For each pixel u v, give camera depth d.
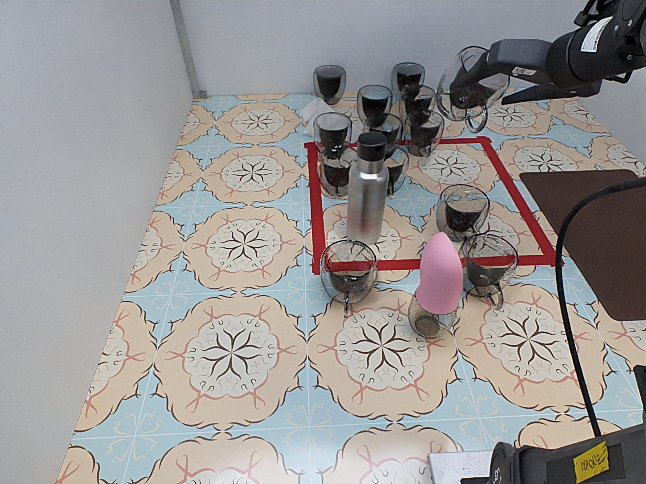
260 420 0.567
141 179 0.819
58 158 0.546
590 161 0.997
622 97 1.041
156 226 0.842
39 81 0.513
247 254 0.786
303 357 0.634
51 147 0.532
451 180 0.946
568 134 1.084
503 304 0.702
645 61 0.376
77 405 0.568
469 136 1.079
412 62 1.203
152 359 0.633
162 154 0.945
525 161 0.998
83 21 0.622
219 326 0.674
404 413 0.573
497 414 0.572
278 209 0.878
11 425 0.443
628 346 0.645
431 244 0.536
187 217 0.861
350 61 1.192
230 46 1.145
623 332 0.663
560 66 0.429
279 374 0.615
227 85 1.225
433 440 0.548
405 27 1.132
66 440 0.540
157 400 0.588
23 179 0.477
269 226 0.841
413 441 0.547
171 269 0.760
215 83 1.219
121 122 0.739
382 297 0.714
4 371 0.436
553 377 0.609
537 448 0.363
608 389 0.596
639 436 0.230
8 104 0.457
